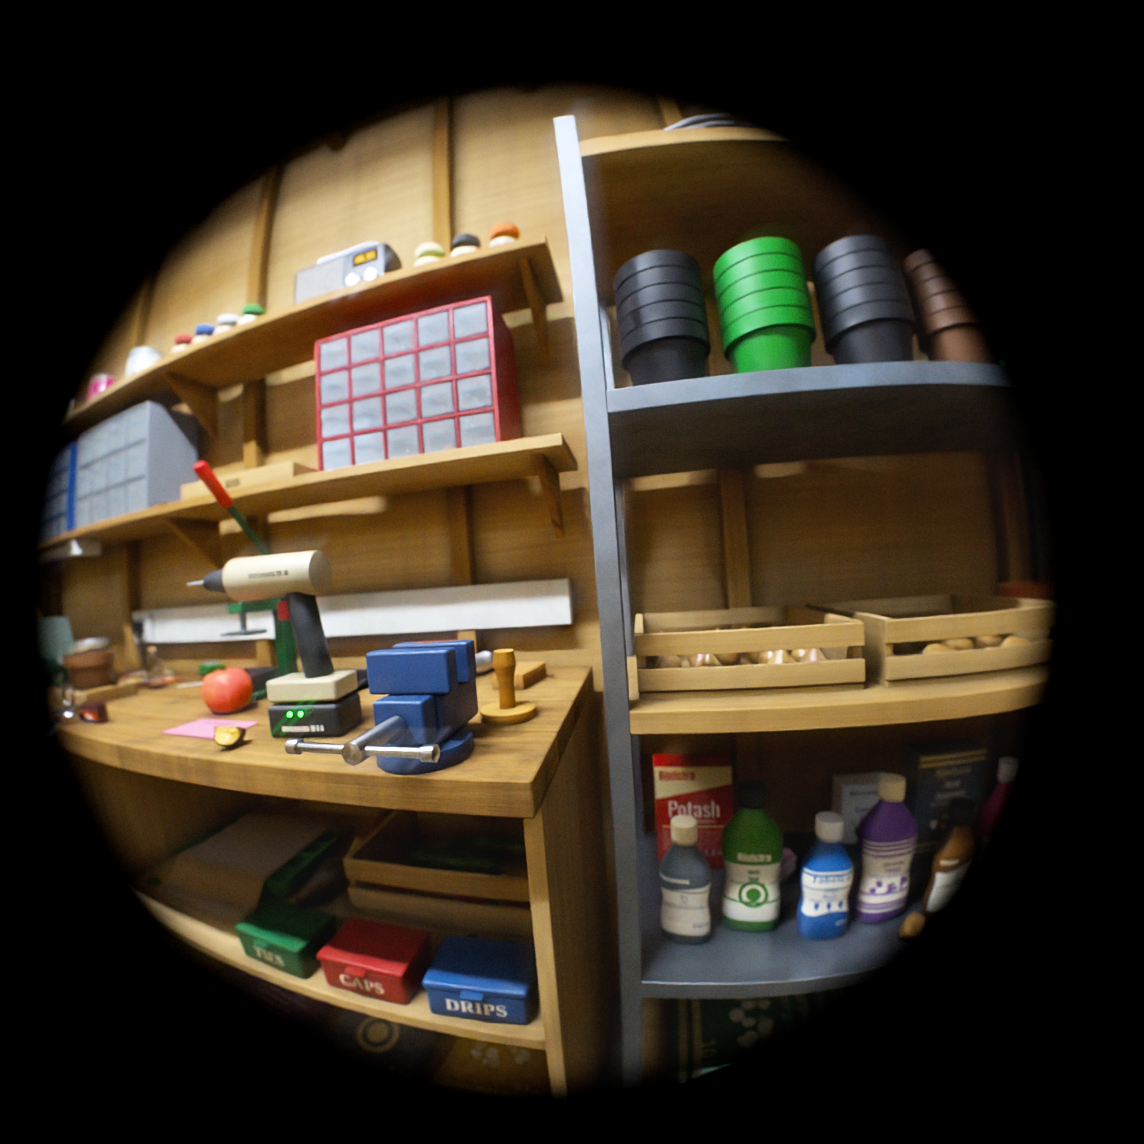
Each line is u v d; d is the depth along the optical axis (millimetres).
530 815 421
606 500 543
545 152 974
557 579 965
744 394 505
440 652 467
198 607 1185
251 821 961
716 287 610
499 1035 484
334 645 1139
